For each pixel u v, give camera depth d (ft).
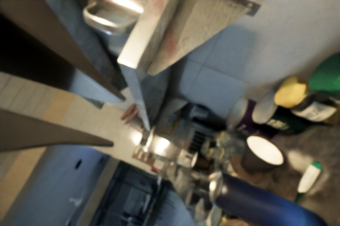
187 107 4.248
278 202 1.280
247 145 1.885
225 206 1.267
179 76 2.861
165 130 4.401
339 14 1.189
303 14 1.260
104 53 3.032
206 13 1.282
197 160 3.733
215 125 4.743
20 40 0.283
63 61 0.309
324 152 1.524
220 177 1.453
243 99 2.274
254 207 1.242
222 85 2.576
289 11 1.274
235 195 1.250
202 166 3.781
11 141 0.238
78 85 0.373
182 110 4.674
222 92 2.781
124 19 1.159
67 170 14.790
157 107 3.075
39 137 0.262
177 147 4.335
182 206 16.834
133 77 1.043
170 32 1.242
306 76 1.782
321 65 1.290
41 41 0.276
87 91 0.389
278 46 1.573
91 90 0.382
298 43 1.477
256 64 1.886
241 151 2.857
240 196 1.250
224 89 2.664
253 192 1.279
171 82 3.221
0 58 0.339
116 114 9.447
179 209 17.438
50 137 0.274
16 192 8.577
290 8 1.254
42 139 0.265
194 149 4.353
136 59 0.919
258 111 2.017
